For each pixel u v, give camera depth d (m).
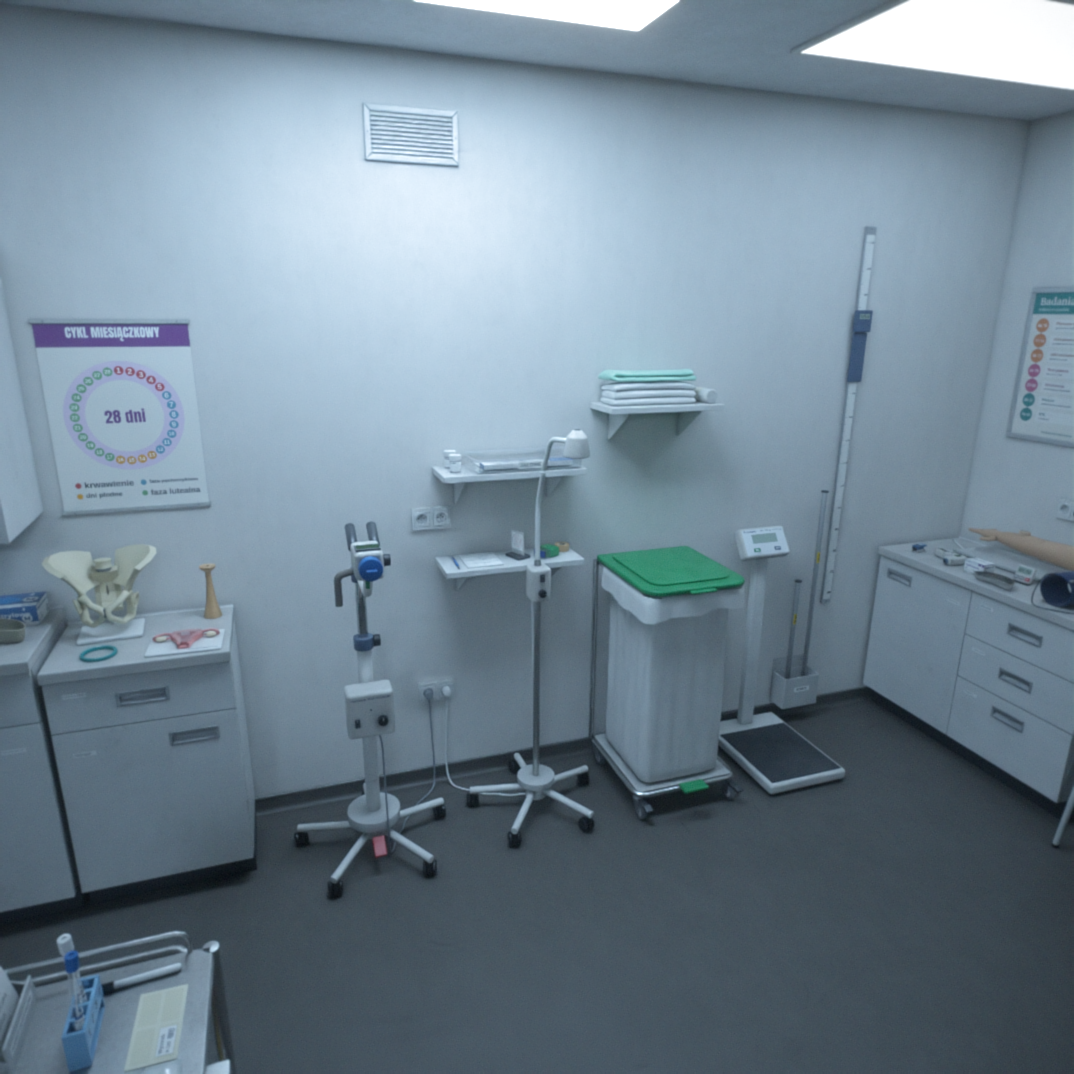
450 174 2.495
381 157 2.402
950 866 2.628
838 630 3.595
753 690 3.379
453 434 2.734
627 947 2.284
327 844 2.717
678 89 2.663
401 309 2.560
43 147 2.130
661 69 2.535
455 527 2.832
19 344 2.236
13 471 2.132
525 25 2.153
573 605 3.088
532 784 2.826
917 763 3.230
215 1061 1.930
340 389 2.565
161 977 1.159
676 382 2.799
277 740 2.830
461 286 2.603
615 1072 1.908
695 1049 1.969
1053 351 3.163
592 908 2.433
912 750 3.326
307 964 2.218
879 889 2.521
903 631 3.435
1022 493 3.357
